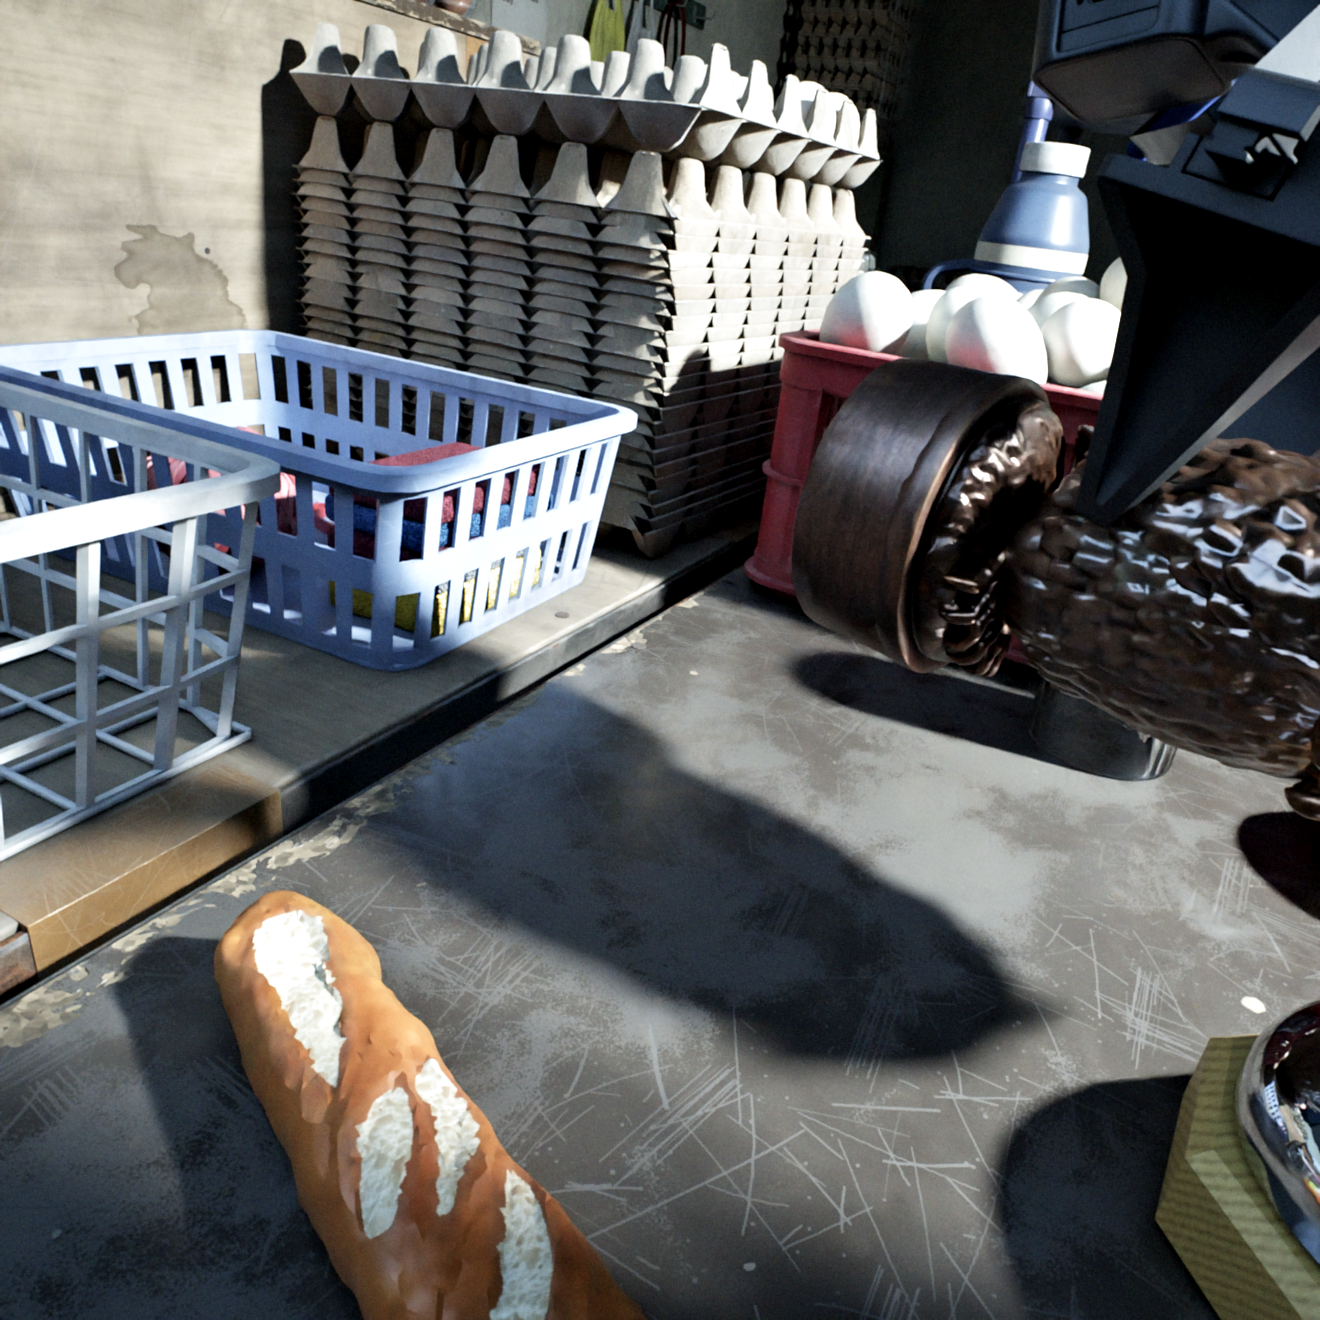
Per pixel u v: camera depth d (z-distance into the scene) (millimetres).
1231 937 342
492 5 2165
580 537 581
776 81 3455
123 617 308
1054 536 273
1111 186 224
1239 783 445
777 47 3388
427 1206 192
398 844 334
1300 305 204
